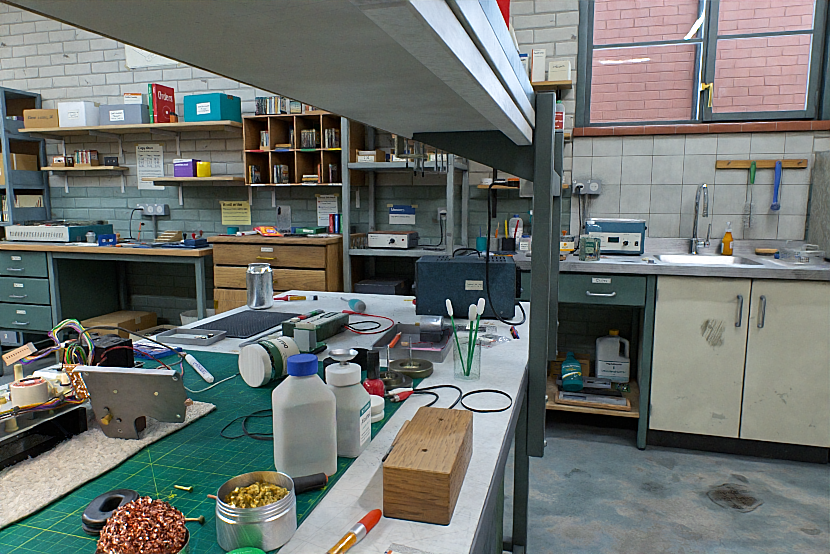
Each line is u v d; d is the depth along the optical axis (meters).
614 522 1.996
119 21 0.350
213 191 3.675
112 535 0.384
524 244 2.922
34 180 3.925
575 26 2.966
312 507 0.525
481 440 0.676
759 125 2.767
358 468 0.606
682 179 2.910
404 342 1.095
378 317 1.361
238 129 3.445
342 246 3.086
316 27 0.362
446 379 0.901
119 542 0.382
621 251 2.780
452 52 0.330
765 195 2.817
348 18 0.344
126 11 0.331
